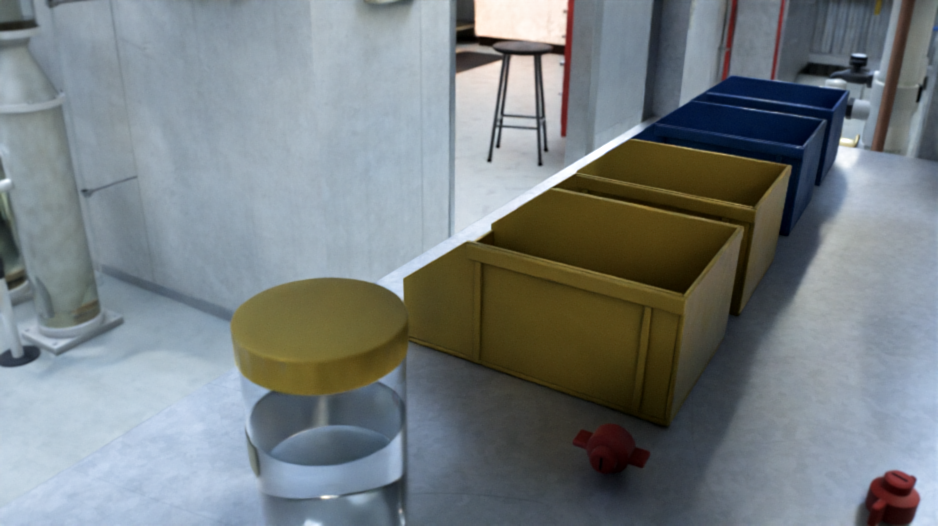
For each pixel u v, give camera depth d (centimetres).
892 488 33.4
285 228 239.2
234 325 29.1
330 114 221.0
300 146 223.8
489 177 414.9
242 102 230.0
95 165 281.2
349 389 27.9
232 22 220.9
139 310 276.6
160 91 247.8
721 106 72.6
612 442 35.8
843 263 58.8
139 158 265.8
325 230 230.9
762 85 84.2
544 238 52.1
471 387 43.2
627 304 38.7
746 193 58.1
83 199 293.2
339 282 32.5
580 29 367.0
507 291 42.3
